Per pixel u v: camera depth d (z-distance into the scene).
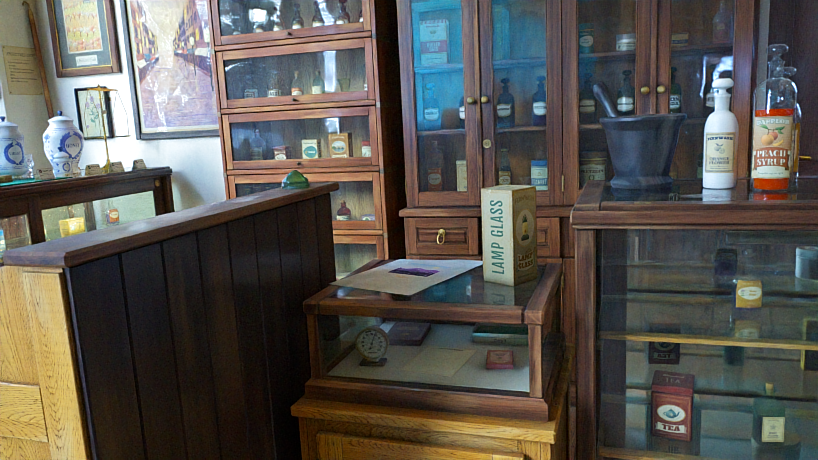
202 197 3.586
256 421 1.397
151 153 3.637
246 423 1.364
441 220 2.843
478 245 2.818
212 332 1.245
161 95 3.537
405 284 1.546
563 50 2.606
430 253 2.887
